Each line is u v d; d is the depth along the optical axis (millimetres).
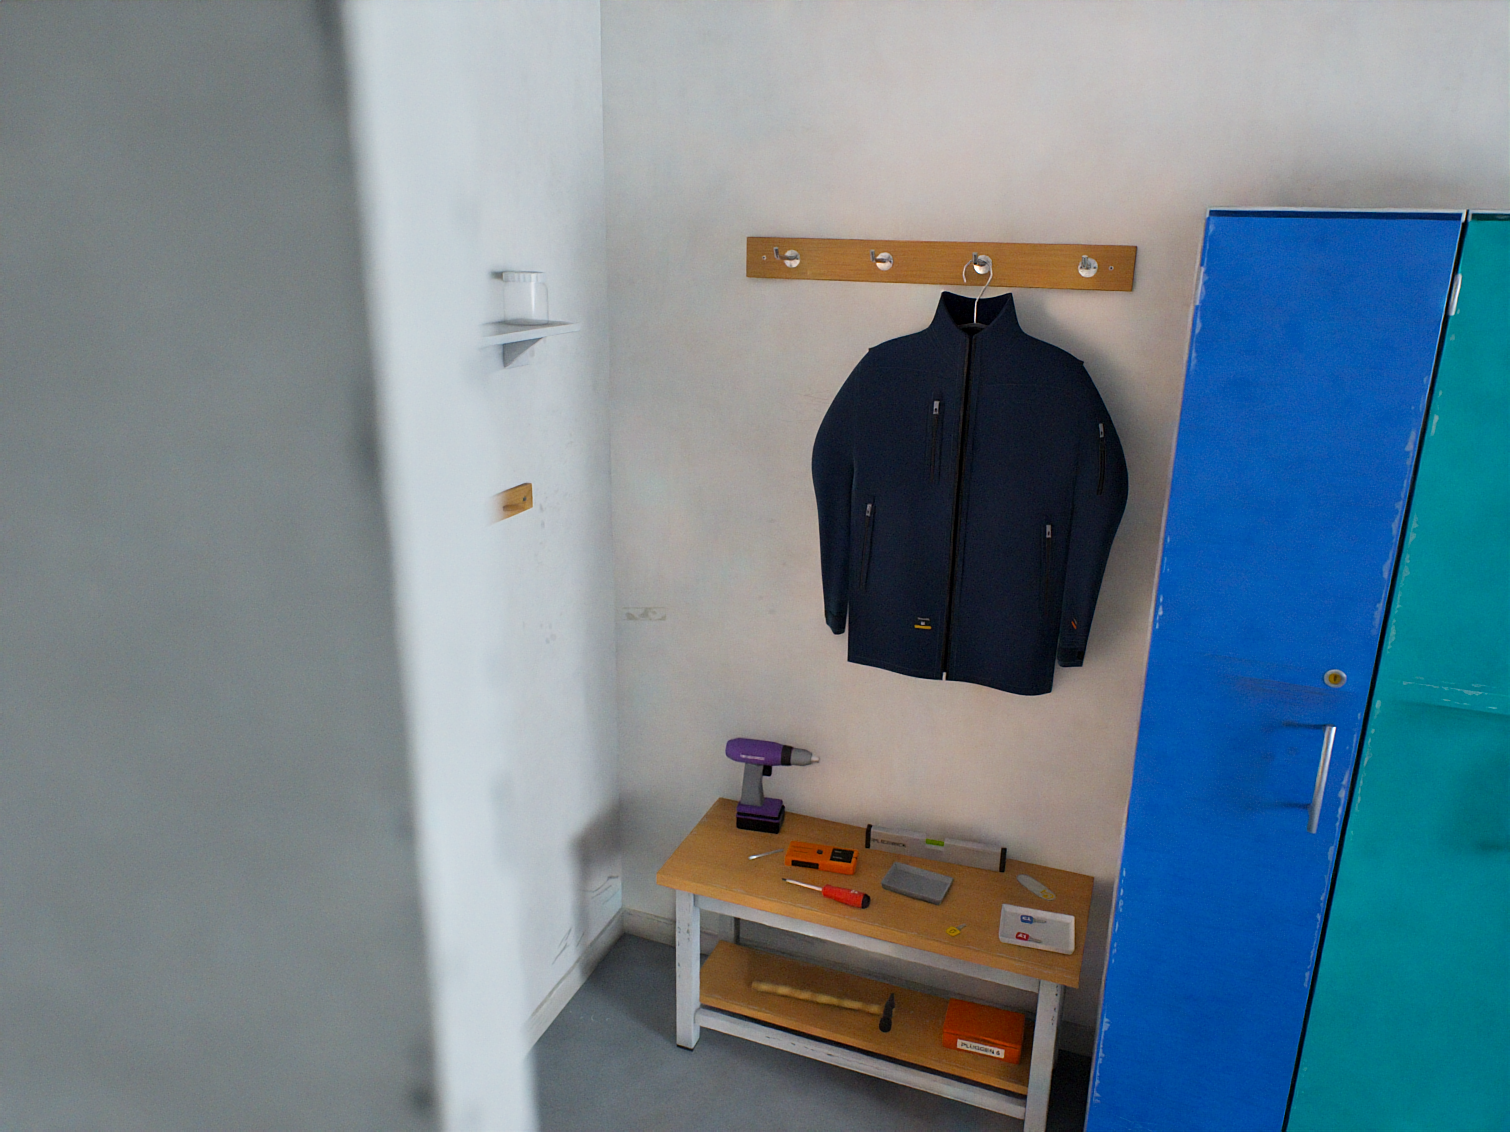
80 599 304
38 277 276
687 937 2317
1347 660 1513
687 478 2390
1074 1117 2244
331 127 233
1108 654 2160
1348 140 1784
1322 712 1543
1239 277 1432
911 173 2046
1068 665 2094
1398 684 1497
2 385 292
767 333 2233
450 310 264
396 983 300
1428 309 1366
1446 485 1411
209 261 255
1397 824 1548
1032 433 1992
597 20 2171
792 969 2491
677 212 2232
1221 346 1462
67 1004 362
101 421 282
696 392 2326
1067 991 2397
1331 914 1617
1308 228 1389
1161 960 1735
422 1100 310
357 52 226
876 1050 2271
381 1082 314
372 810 285
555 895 2449
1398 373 1396
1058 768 2263
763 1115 2235
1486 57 1690
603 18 2177
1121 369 2006
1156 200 1910
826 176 2104
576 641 2398
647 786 2659
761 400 2278
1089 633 2162
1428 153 1750
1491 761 1481
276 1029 325
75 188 264
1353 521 1462
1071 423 1962
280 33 231
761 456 2312
